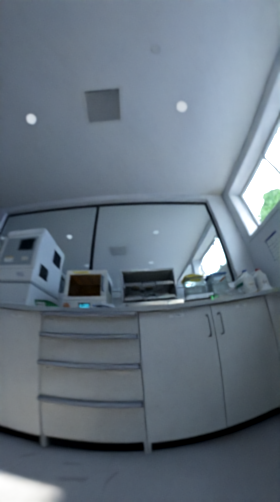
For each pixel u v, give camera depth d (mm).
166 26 633
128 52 820
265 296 977
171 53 833
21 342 778
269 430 466
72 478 305
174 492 255
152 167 1960
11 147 1408
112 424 583
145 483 306
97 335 822
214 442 515
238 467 309
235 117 1341
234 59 812
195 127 1494
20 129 1262
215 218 2138
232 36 642
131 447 537
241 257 1817
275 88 886
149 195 2328
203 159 1862
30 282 1025
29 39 574
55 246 1471
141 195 2324
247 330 861
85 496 234
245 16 490
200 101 1231
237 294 997
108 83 1056
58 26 550
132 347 822
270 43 616
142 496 247
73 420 575
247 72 893
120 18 571
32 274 1059
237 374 723
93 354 790
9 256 1122
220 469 324
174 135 1587
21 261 1104
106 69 937
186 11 525
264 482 210
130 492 264
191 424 583
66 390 666
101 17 550
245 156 1646
